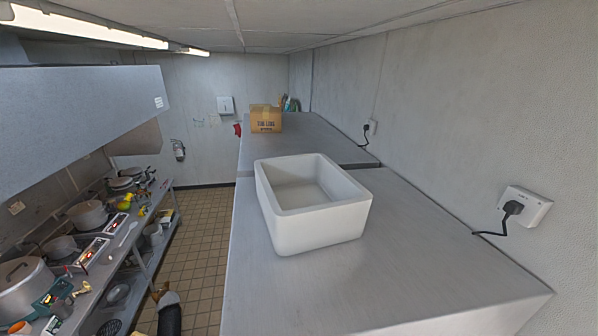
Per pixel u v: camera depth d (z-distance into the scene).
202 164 4.409
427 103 0.874
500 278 0.537
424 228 0.698
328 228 0.583
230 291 0.495
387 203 0.821
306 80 2.727
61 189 2.190
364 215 0.606
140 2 0.641
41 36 1.648
